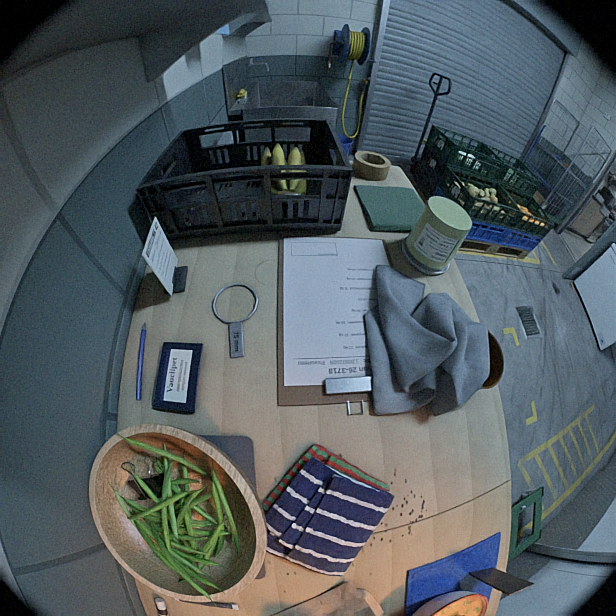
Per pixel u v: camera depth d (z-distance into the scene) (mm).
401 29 944
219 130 488
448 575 204
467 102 1512
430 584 200
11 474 82
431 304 380
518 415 1145
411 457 315
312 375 366
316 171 375
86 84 141
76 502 166
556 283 1734
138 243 428
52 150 144
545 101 1051
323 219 479
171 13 119
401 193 576
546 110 1131
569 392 1193
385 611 182
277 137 1224
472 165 1369
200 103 637
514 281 1658
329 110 1070
